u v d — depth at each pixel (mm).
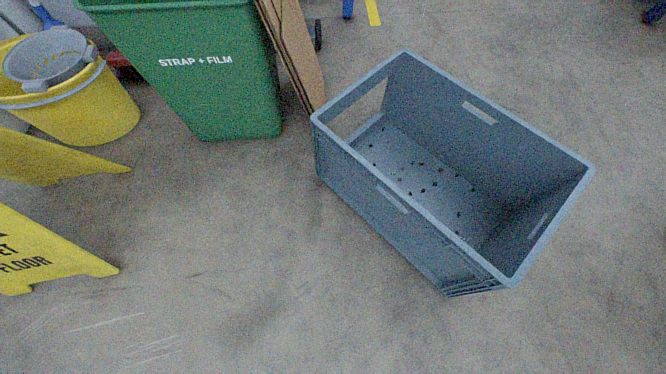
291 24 716
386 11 1332
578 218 866
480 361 699
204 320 742
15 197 904
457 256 573
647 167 947
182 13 561
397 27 1279
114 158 969
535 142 662
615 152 974
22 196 905
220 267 803
